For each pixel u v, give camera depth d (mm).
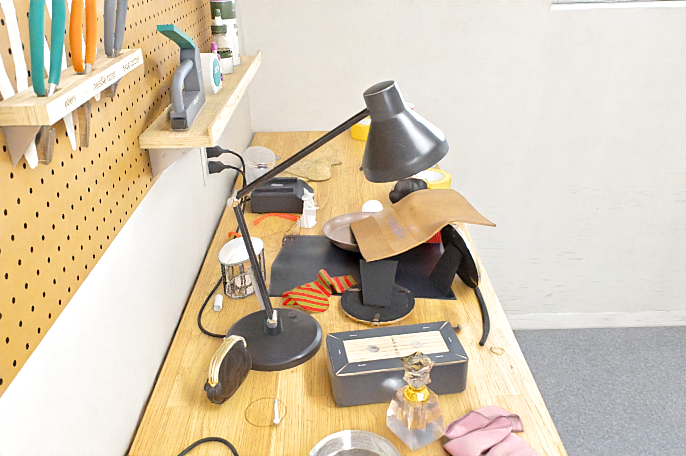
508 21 2093
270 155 1665
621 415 2151
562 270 2516
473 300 1188
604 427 2102
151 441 876
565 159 2309
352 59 2143
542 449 845
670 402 2204
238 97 1155
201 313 1162
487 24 2096
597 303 2586
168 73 1085
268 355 1018
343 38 2112
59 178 654
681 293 2569
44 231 618
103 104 782
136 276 956
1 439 571
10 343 550
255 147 1682
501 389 957
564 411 2176
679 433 2069
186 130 940
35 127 547
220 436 881
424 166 880
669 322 2614
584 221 2421
